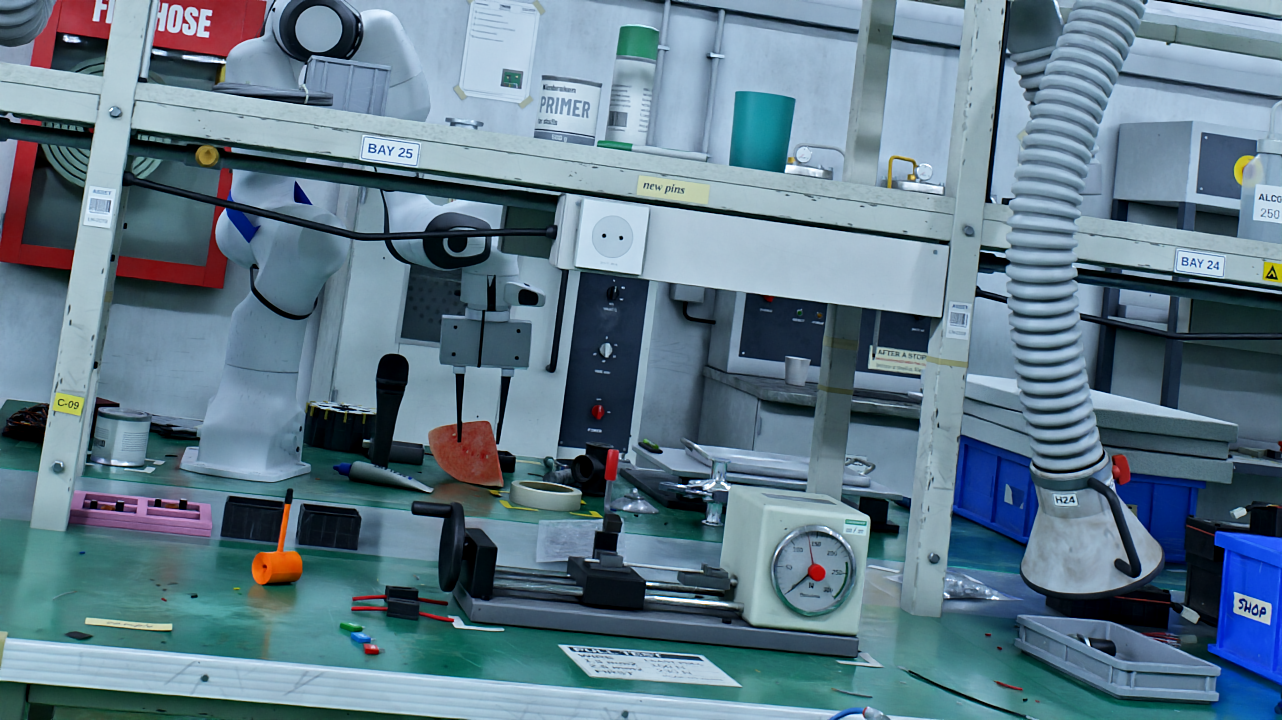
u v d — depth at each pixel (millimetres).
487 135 2168
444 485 2724
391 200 2833
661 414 5366
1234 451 5594
